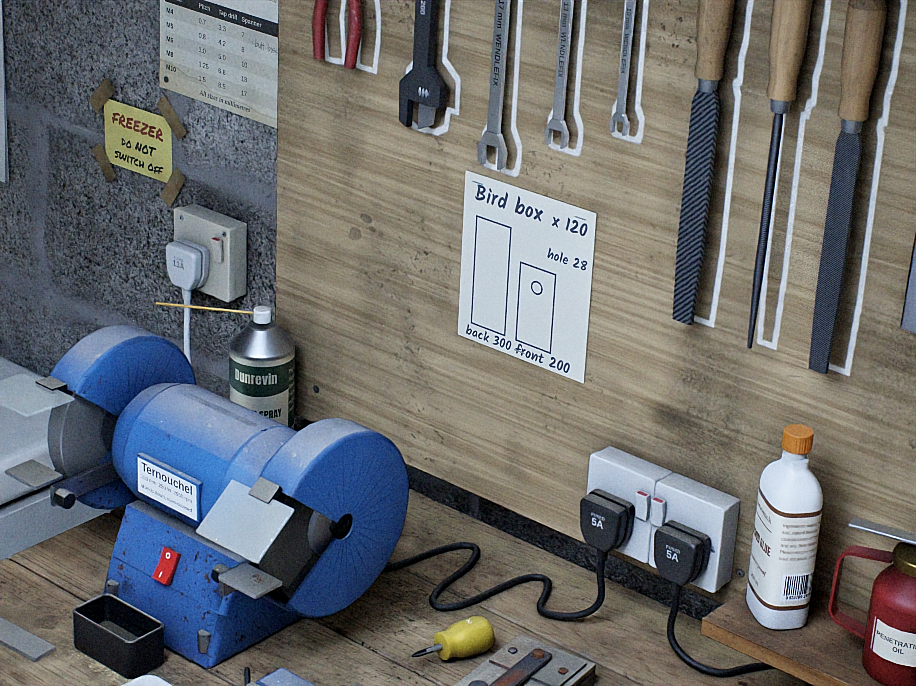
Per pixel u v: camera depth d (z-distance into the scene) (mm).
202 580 1847
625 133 1780
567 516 1976
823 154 1675
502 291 1944
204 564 1848
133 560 1897
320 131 2041
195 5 2188
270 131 2174
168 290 2360
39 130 2428
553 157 1859
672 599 1860
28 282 2530
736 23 1692
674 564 1835
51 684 1808
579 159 1840
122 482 1958
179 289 2347
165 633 1873
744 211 1741
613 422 1904
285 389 2121
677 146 1767
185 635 1858
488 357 1983
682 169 1770
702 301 1798
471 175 1927
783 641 1730
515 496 2013
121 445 1873
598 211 1843
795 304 1735
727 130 1729
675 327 1825
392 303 2046
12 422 2318
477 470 2037
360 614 1935
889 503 1732
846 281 1696
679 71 1743
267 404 2116
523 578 1996
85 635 1840
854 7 1578
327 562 1786
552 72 1831
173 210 2314
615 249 1843
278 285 2147
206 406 1857
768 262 1739
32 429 2305
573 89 1822
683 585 1838
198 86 2222
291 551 1763
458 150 1930
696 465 1855
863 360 1707
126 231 2378
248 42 2152
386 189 2006
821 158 1677
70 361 1898
